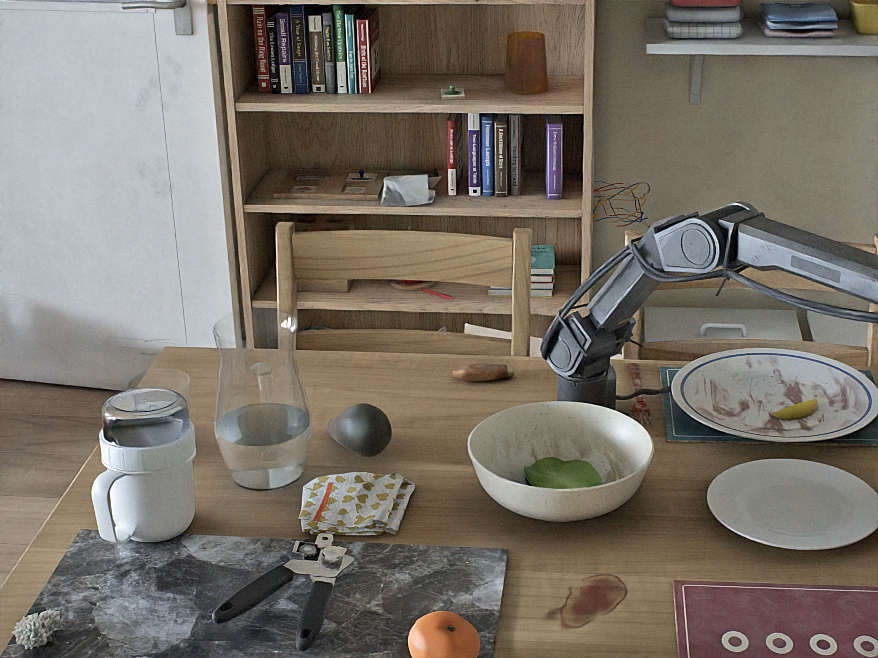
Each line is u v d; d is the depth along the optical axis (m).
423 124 3.461
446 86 3.299
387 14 3.363
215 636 1.496
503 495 1.642
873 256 1.477
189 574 1.601
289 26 3.220
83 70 3.364
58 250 3.582
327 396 1.996
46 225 3.562
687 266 1.606
